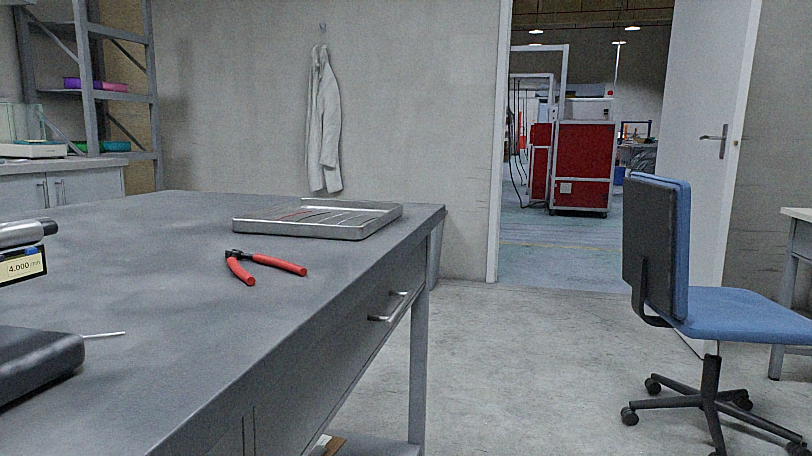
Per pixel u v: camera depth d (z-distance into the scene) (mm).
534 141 7144
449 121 3488
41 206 2414
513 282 3619
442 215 1261
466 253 3616
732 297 1857
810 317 3053
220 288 585
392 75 3527
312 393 607
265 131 3821
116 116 3662
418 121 3538
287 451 550
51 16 3147
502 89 3360
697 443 1780
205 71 3853
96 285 589
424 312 1293
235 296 558
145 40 3289
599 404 2013
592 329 2780
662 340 2654
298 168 3809
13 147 2524
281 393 527
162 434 308
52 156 2617
